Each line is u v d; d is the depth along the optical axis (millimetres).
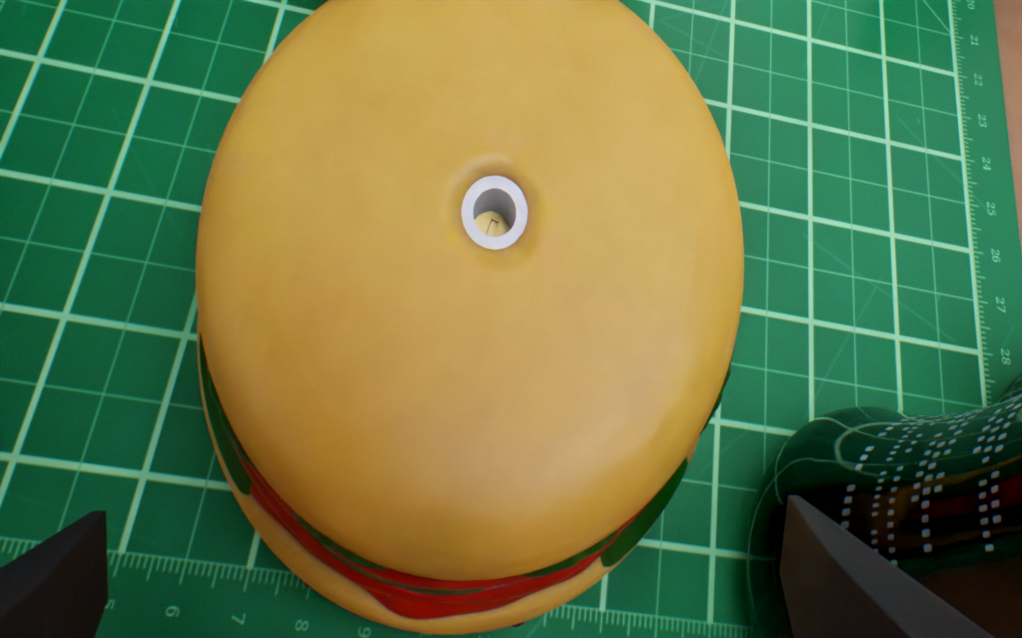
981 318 252
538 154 161
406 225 150
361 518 135
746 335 233
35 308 196
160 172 214
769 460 221
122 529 183
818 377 233
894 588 101
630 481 146
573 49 170
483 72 164
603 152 164
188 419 194
